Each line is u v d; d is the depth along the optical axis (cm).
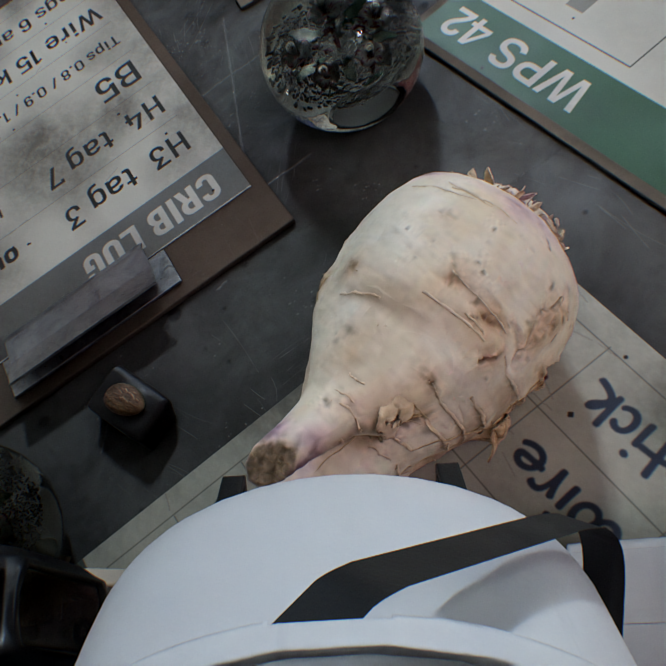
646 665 21.8
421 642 6.0
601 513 27.6
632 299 30.9
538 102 36.4
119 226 41.3
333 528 9.7
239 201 39.5
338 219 37.4
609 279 31.6
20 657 19.4
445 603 8.4
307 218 38.1
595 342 30.5
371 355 23.2
